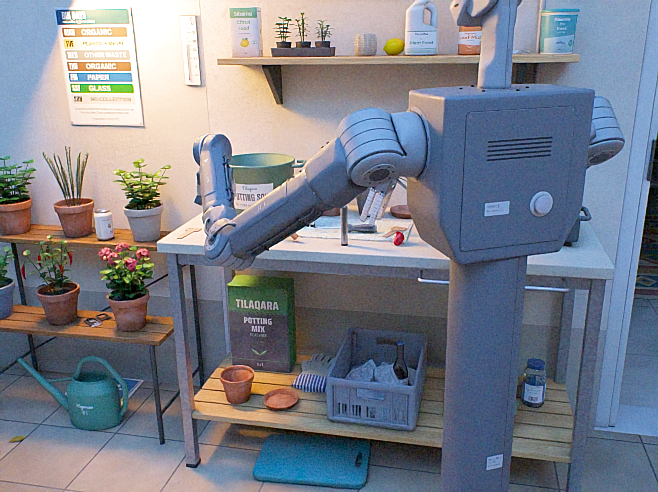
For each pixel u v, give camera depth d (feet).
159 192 8.515
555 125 3.795
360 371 7.820
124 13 7.837
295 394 7.626
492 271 4.022
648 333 10.749
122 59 8.026
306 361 8.330
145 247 8.018
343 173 3.856
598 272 5.762
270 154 7.760
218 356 9.124
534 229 3.972
